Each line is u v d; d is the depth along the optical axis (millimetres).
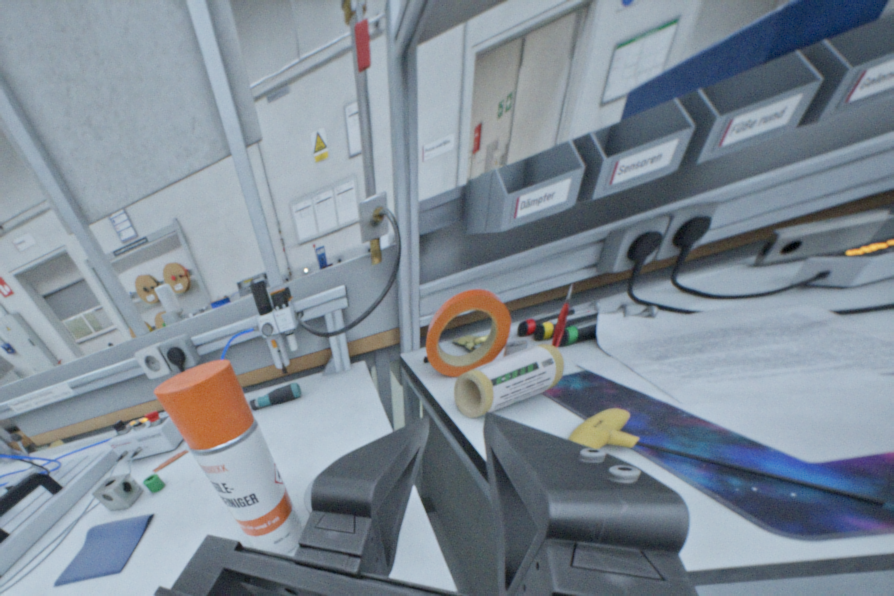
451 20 406
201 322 730
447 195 517
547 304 712
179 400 191
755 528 203
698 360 358
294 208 3034
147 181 585
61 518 538
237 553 85
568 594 51
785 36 500
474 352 520
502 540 91
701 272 565
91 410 918
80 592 358
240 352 775
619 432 284
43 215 3179
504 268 582
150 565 360
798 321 358
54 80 506
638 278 669
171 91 508
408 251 581
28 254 3422
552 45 2592
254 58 2435
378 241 551
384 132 2670
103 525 448
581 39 2368
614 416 296
